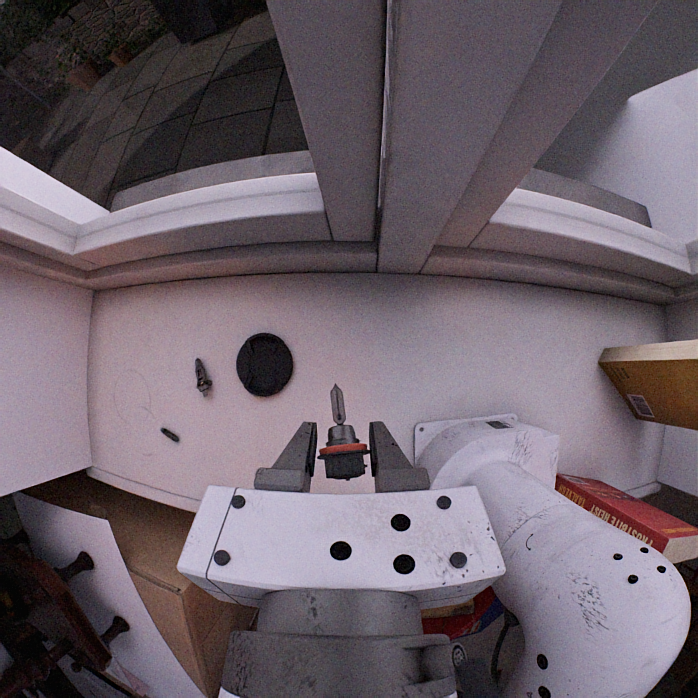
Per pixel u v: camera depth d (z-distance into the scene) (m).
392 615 0.060
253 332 0.322
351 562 0.079
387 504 0.099
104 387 0.340
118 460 0.334
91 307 0.351
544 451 0.216
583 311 0.288
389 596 0.066
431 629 0.474
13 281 0.202
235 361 0.322
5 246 0.160
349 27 0.058
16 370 0.215
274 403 0.316
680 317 0.242
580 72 0.051
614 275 0.238
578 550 0.081
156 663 0.265
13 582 0.181
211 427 0.322
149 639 0.267
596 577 0.062
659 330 0.271
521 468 0.196
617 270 0.232
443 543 0.082
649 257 0.181
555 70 0.056
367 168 0.149
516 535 0.121
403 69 0.068
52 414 0.273
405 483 0.114
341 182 0.165
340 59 0.073
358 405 0.308
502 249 0.246
